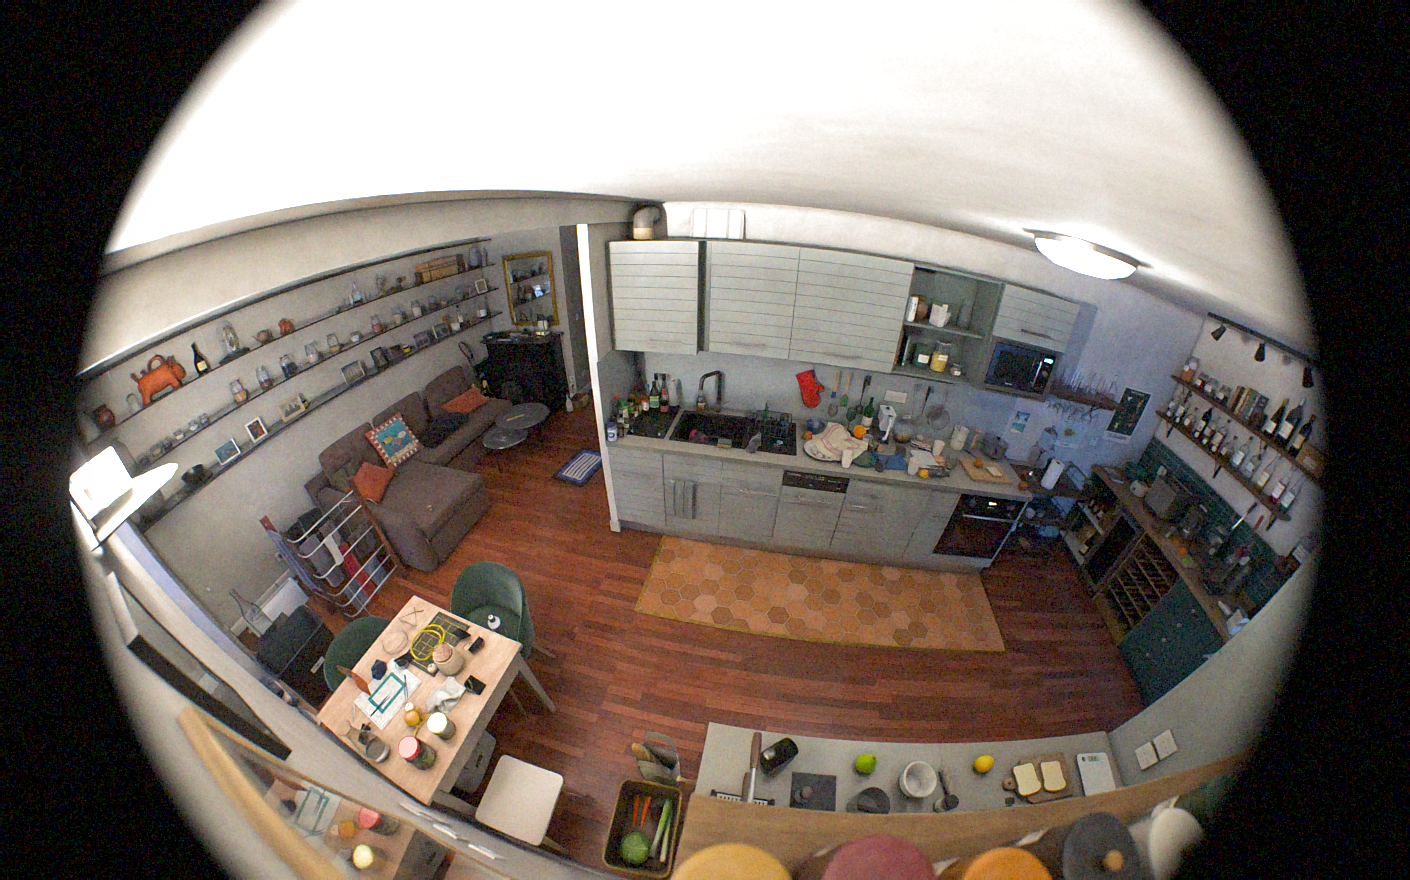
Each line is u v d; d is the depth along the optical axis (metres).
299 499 2.508
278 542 1.725
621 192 1.462
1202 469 1.718
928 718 1.870
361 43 0.104
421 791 0.960
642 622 2.504
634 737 1.857
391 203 0.721
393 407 3.236
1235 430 1.416
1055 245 0.821
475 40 0.142
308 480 2.595
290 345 2.255
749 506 2.779
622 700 2.038
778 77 0.234
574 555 2.980
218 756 0.153
